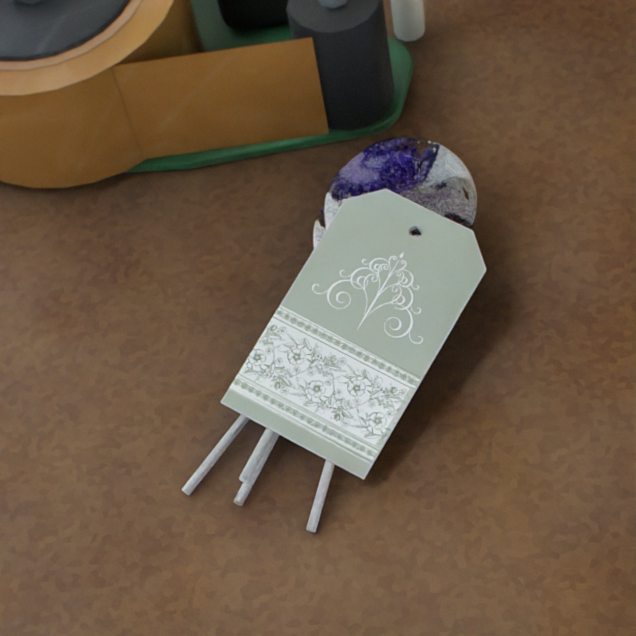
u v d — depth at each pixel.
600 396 0.469
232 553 0.453
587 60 0.546
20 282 0.518
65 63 0.497
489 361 0.481
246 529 0.457
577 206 0.510
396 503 0.457
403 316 0.467
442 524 0.451
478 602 0.436
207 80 0.503
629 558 0.439
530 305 0.491
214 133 0.526
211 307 0.504
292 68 0.502
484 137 0.531
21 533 0.465
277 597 0.444
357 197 0.481
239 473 0.468
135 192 0.535
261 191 0.529
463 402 0.473
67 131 0.508
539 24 0.558
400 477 0.461
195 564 0.453
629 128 0.527
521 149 0.527
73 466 0.476
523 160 0.524
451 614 0.435
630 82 0.538
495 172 0.522
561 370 0.476
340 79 0.507
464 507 0.453
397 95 0.540
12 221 0.533
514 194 0.516
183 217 0.526
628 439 0.460
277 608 0.442
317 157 0.534
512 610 0.434
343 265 0.474
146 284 0.512
